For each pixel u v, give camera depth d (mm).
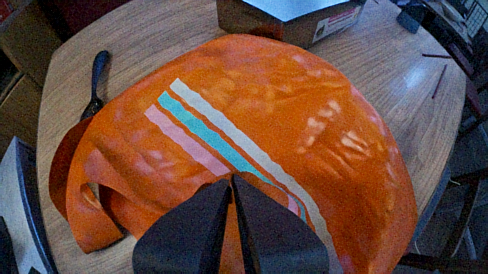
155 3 322
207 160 143
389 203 106
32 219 179
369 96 214
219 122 151
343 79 149
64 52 274
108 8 532
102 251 132
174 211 63
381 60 249
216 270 68
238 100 155
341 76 150
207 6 300
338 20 236
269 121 160
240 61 157
